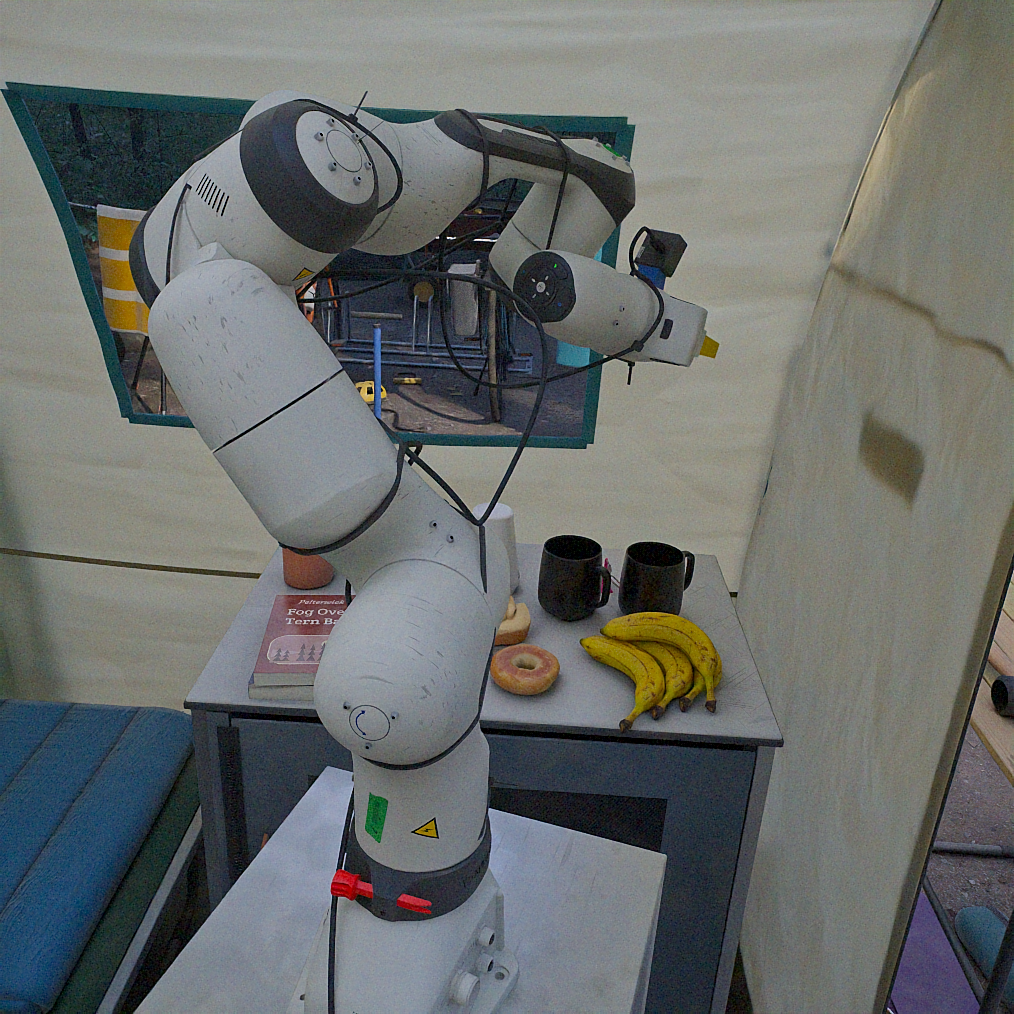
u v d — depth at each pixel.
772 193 1.268
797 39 1.084
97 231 1.360
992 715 1.492
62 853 1.426
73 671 1.947
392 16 1.058
